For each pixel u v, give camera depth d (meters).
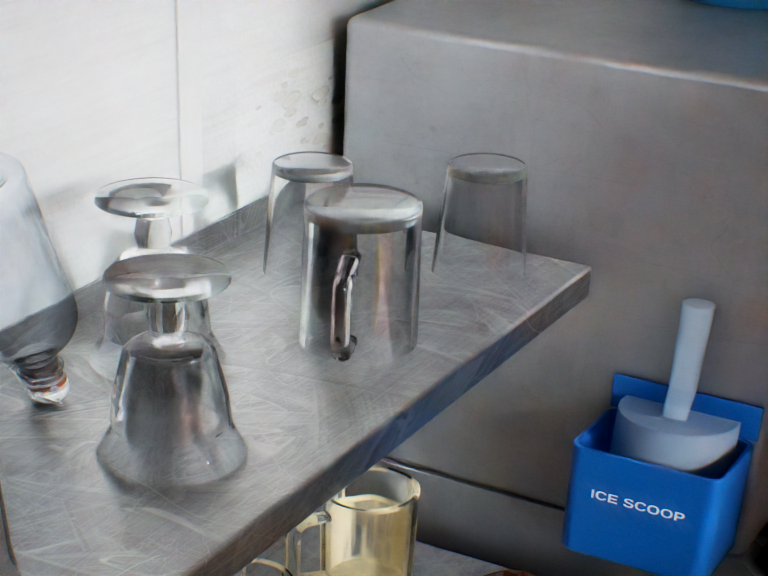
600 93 1.328
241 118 1.359
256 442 1.080
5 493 1.013
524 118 1.371
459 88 1.387
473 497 1.590
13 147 1.125
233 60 1.323
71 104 1.164
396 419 1.122
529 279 1.339
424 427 1.578
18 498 1.008
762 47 1.350
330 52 1.450
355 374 1.174
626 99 1.320
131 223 1.272
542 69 1.342
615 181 1.359
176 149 1.293
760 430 1.405
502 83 1.366
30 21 1.100
